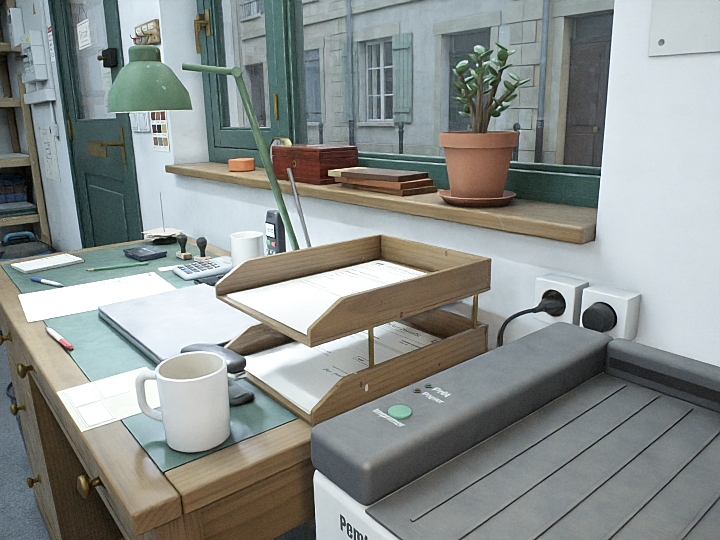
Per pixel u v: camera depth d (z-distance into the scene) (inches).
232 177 59.49
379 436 15.53
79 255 62.22
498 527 13.81
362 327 27.73
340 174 46.44
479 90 35.30
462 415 16.66
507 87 34.92
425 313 38.14
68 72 108.50
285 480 27.68
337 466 15.25
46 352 36.28
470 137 35.01
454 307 39.92
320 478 16.25
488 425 17.46
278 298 32.08
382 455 14.77
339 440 15.40
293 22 58.41
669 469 15.83
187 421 24.55
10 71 156.73
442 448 16.18
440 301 31.07
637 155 28.13
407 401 17.39
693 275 27.08
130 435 26.63
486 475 15.80
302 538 61.17
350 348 35.35
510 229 33.33
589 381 21.18
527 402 18.68
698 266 26.83
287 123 60.95
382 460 14.70
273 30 59.97
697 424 18.06
